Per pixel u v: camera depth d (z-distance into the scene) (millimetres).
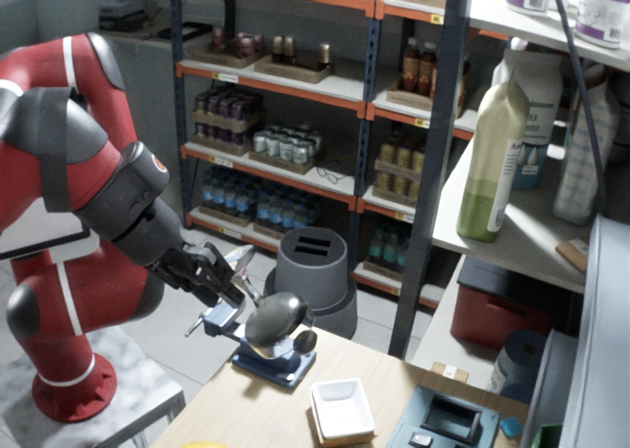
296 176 2404
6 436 1756
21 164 495
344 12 2388
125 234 574
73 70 833
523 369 1296
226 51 2503
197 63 2359
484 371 1530
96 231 568
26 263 893
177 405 1193
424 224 930
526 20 786
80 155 513
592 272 563
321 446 876
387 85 2208
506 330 1536
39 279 872
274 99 2810
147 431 1868
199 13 2747
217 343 2259
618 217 1071
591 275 563
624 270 561
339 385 933
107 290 898
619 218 1068
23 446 991
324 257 2113
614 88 1042
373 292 2564
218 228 2796
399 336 1085
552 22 806
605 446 370
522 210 1072
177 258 612
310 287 2109
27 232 877
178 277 664
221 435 884
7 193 506
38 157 493
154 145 3397
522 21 774
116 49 3147
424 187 895
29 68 797
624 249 595
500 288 1486
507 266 936
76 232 928
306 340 708
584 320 517
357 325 2384
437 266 2561
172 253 607
